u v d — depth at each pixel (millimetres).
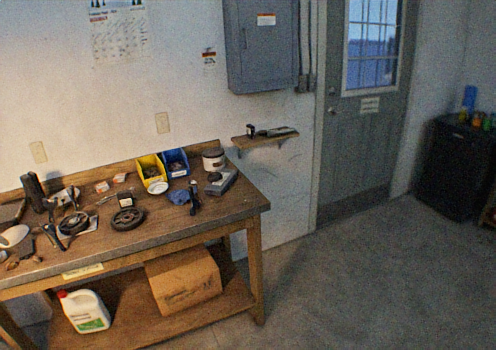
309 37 1563
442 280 1769
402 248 2093
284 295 1805
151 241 993
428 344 1381
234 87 1406
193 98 1456
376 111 2082
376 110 2078
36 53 1033
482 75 2202
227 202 1169
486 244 2010
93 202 1209
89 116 1261
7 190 1203
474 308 1526
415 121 2356
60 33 1046
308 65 1660
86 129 1280
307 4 1480
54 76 1112
